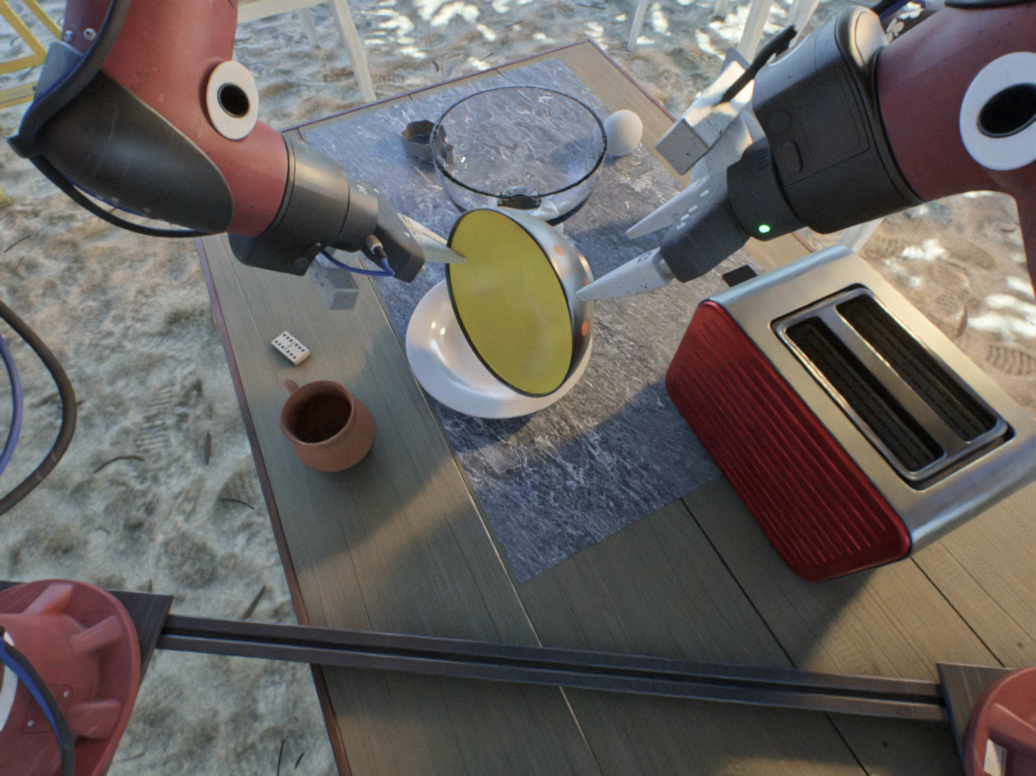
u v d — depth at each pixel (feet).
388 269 1.415
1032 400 4.808
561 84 3.091
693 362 1.737
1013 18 0.667
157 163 1.007
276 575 4.088
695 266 1.078
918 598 1.690
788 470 1.499
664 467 1.913
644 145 2.816
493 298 1.993
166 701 3.675
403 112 2.967
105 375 4.986
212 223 1.167
